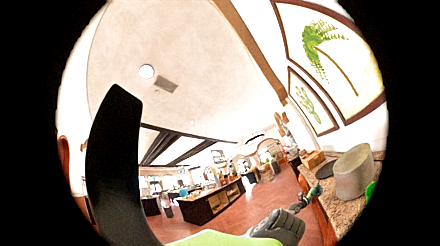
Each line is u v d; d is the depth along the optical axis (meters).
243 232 1.008
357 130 0.206
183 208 2.119
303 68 0.682
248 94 3.357
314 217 0.449
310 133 1.347
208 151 9.732
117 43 0.577
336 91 0.370
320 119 0.848
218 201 3.110
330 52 0.224
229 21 0.910
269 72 1.680
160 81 1.822
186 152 7.730
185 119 3.392
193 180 12.975
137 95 1.792
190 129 4.091
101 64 0.585
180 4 0.625
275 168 4.982
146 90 1.830
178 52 1.464
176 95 2.376
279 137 8.085
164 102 2.396
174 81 2.004
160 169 9.533
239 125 5.451
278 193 2.213
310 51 0.418
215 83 2.509
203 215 1.895
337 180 0.178
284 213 0.110
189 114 3.241
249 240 0.056
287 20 0.349
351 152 0.174
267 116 5.781
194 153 8.364
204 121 3.932
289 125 2.526
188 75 2.022
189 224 1.694
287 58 0.827
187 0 0.593
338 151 0.556
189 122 3.634
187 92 2.439
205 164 12.386
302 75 0.814
